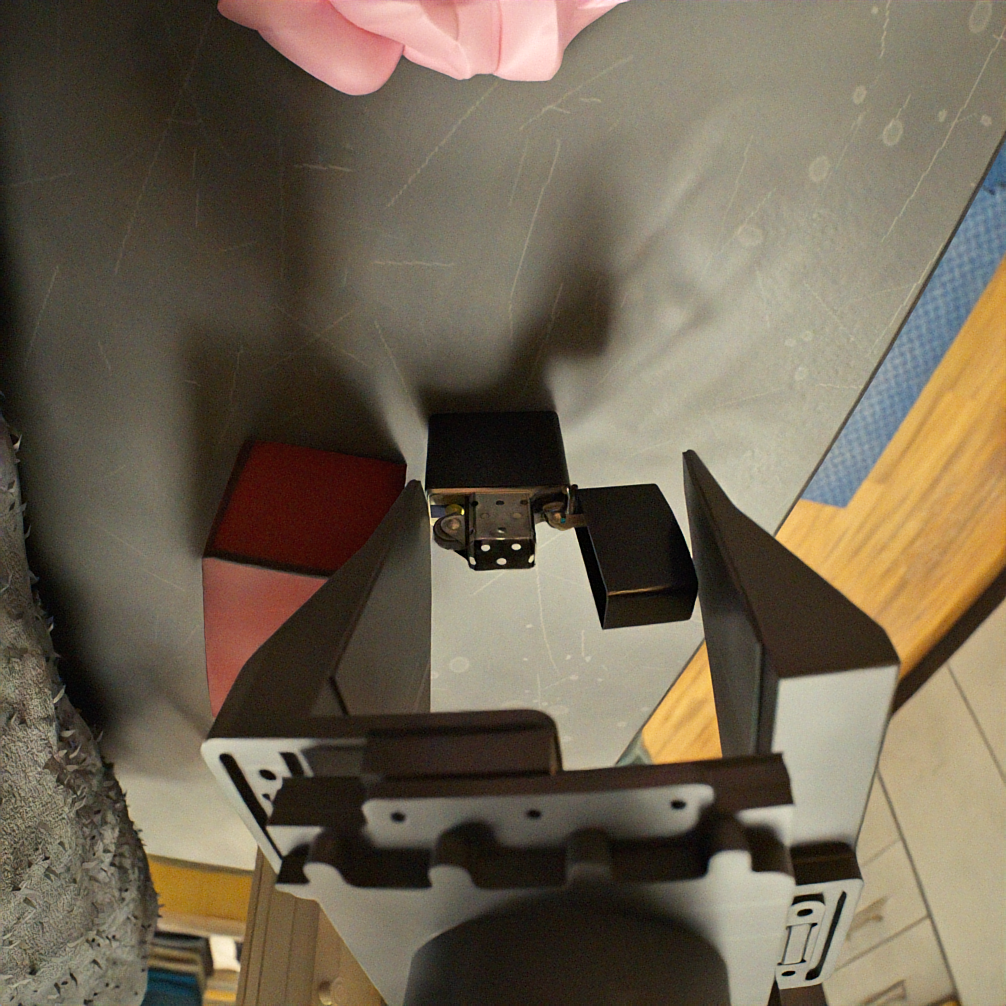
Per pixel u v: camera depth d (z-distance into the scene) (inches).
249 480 7.78
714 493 5.99
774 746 4.43
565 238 6.99
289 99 5.95
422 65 5.46
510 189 6.64
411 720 4.35
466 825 3.92
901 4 5.46
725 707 5.82
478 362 7.87
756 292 7.43
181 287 7.07
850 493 49.03
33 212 6.36
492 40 5.12
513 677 11.60
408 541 6.57
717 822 3.75
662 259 7.17
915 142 6.33
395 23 4.95
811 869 4.96
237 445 8.41
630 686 11.94
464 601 10.36
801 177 6.60
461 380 8.01
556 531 9.55
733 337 7.78
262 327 7.44
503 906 3.99
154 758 13.07
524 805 3.79
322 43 5.05
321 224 6.76
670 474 9.02
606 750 13.28
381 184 6.54
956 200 6.71
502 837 3.96
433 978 3.95
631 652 11.33
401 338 7.63
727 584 5.21
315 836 4.11
